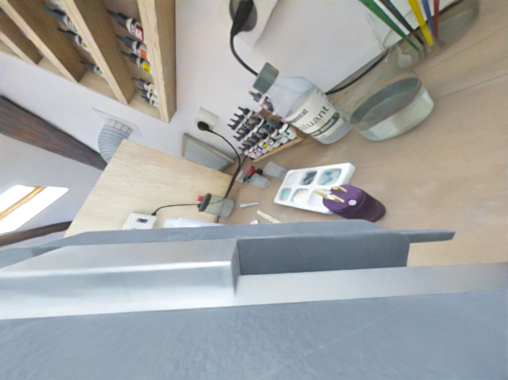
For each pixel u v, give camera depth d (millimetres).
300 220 232
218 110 477
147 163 536
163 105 417
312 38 243
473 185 107
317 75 299
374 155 177
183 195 592
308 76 305
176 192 580
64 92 587
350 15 208
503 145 104
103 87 432
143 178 532
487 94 121
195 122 511
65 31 296
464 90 134
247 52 287
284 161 353
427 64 171
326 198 145
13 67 504
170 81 363
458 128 127
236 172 669
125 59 362
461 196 110
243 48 282
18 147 1031
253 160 510
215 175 646
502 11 135
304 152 300
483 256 93
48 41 309
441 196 118
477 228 99
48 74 497
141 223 504
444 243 107
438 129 137
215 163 911
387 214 142
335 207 135
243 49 283
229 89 384
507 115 108
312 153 277
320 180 221
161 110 444
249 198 432
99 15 259
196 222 386
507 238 89
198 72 356
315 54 264
